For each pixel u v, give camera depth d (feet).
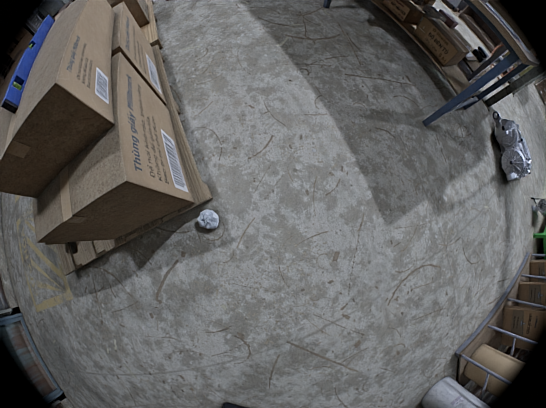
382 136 3.005
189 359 2.500
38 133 0.703
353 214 2.831
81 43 0.791
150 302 2.633
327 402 2.357
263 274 2.718
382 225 2.807
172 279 2.695
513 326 1.780
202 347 2.542
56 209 1.116
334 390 2.403
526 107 3.480
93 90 0.966
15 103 0.518
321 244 2.774
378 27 3.460
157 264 2.723
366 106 3.082
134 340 2.515
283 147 2.964
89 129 1.059
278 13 3.454
